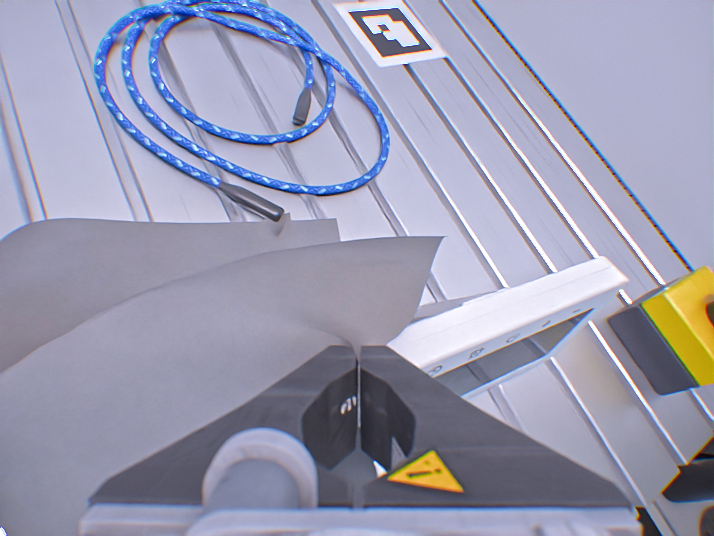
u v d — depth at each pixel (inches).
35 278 8.09
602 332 13.37
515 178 15.48
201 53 13.70
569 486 2.76
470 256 13.17
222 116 12.78
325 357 5.20
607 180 17.14
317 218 12.71
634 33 15.46
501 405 11.52
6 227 9.52
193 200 11.23
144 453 5.65
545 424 11.30
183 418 5.69
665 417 12.59
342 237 12.09
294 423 3.61
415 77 16.72
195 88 12.97
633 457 11.64
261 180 11.88
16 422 5.35
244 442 2.43
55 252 8.76
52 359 5.44
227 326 5.68
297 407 3.90
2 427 5.36
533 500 2.63
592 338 13.51
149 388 5.57
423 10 18.85
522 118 17.32
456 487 2.75
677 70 14.70
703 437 12.68
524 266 13.65
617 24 15.84
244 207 11.44
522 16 18.89
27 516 5.72
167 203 10.97
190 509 2.61
